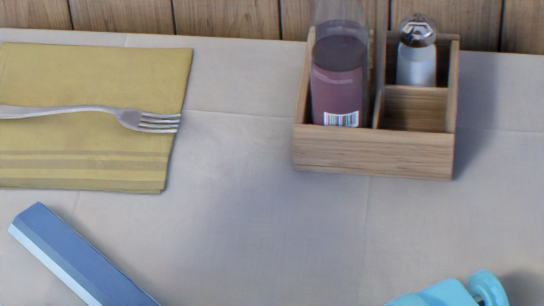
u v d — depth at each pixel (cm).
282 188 116.5
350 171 115.9
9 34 137.3
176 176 119.6
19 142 125.7
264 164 118.8
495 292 98.8
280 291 108.7
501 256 107.2
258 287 109.3
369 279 107.9
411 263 108.3
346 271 108.9
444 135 110.7
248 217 114.8
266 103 124.2
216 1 134.6
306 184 116.3
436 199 112.6
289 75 126.3
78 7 139.8
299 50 128.5
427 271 107.5
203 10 135.9
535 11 125.0
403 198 113.3
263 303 108.1
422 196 113.1
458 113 119.2
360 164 115.0
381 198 113.7
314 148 115.1
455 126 111.5
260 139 121.1
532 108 118.1
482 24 127.7
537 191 111.3
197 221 115.5
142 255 113.8
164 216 116.5
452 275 106.7
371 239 110.8
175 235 114.8
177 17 137.5
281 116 122.7
